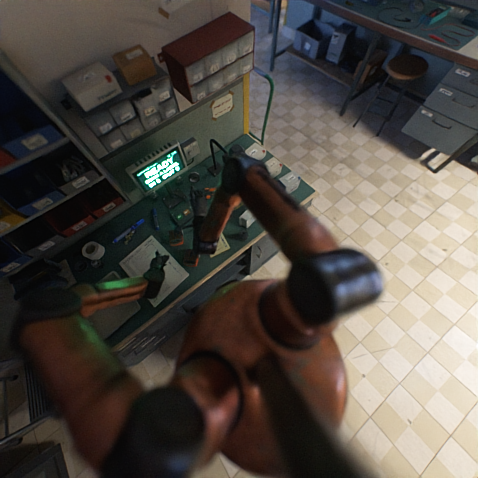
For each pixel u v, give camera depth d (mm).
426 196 2066
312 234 361
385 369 1557
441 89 1770
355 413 1474
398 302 1720
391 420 1452
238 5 858
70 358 341
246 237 1052
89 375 324
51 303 415
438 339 1610
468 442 1402
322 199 2132
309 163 2316
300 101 2702
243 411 418
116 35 699
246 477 1392
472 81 1636
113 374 329
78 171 774
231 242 1100
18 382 1693
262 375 320
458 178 2117
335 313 303
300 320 386
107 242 1150
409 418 1452
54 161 814
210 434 325
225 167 538
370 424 1450
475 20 1665
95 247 1086
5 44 591
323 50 2678
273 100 2745
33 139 588
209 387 360
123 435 270
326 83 2795
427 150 2271
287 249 388
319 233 364
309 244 356
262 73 1475
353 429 1445
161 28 755
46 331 374
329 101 2664
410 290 1749
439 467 1367
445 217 1972
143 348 1361
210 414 340
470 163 2147
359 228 1986
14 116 667
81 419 285
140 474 243
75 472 1468
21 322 392
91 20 648
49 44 632
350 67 2528
